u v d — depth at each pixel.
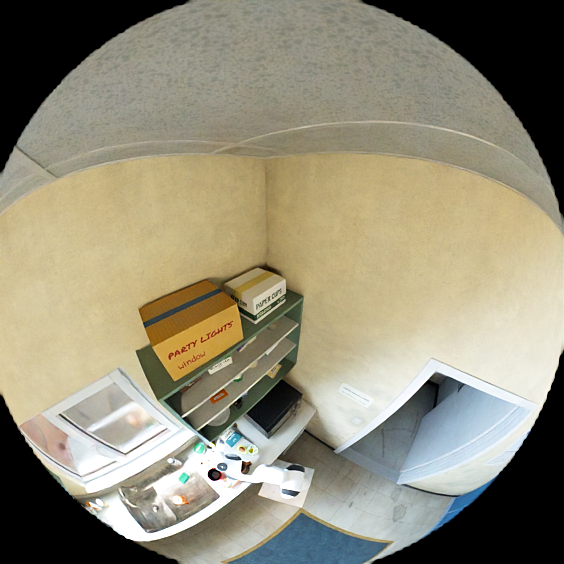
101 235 0.452
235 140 0.472
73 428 0.412
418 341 0.679
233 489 0.860
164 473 0.864
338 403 1.259
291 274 1.079
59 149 0.127
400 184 0.522
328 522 0.862
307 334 1.190
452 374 0.569
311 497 1.198
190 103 0.193
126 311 0.602
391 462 1.399
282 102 0.225
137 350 0.670
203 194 0.703
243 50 0.087
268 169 0.881
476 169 0.276
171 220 0.641
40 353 0.301
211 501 0.737
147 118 0.200
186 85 0.138
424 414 1.865
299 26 0.051
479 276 0.420
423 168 0.439
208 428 0.913
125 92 0.100
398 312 0.713
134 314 0.633
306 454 1.705
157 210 0.583
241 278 0.942
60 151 0.137
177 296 0.706
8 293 0.170
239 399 1.054
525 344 0.265
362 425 1.162
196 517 0.575
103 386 0.579
